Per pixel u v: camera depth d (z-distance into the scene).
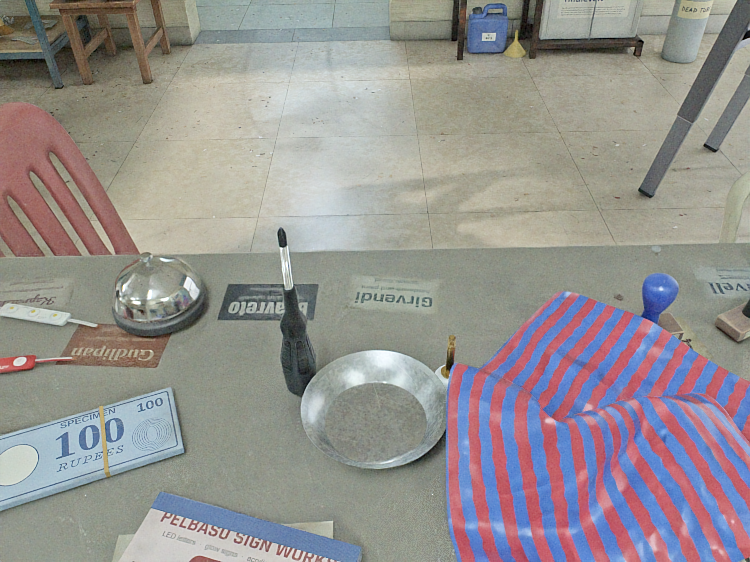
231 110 2.945
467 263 0.651
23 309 0.597
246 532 0.410
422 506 0.443
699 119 2.779
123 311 0.562
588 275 0.633
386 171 2.489
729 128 2.469
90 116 2.926
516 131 2.726
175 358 0.557
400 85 3.126
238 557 0.398
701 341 0.560
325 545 0.402
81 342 0.574
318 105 2.968
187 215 2.279
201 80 3.224
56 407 0.518
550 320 0.559
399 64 3.335
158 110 2.961
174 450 0.471
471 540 0.416
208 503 0.448
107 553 0.422
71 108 2.997
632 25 3.309
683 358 0.525
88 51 3.206
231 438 0.491
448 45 3.535
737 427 0.445
